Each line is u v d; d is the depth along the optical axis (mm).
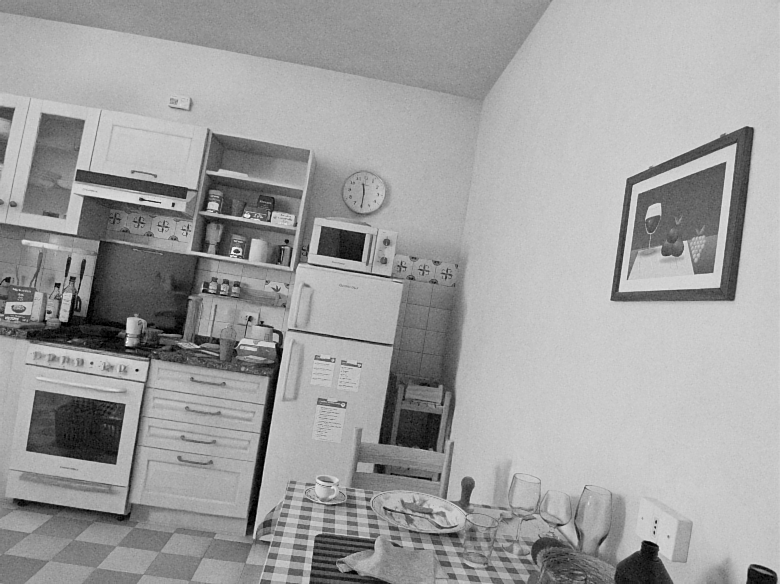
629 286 1216
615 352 1246
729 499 817
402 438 2992
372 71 3123
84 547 2200
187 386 2504
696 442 918
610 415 1221
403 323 3199
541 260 1837
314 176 3170
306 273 2524
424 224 3228
